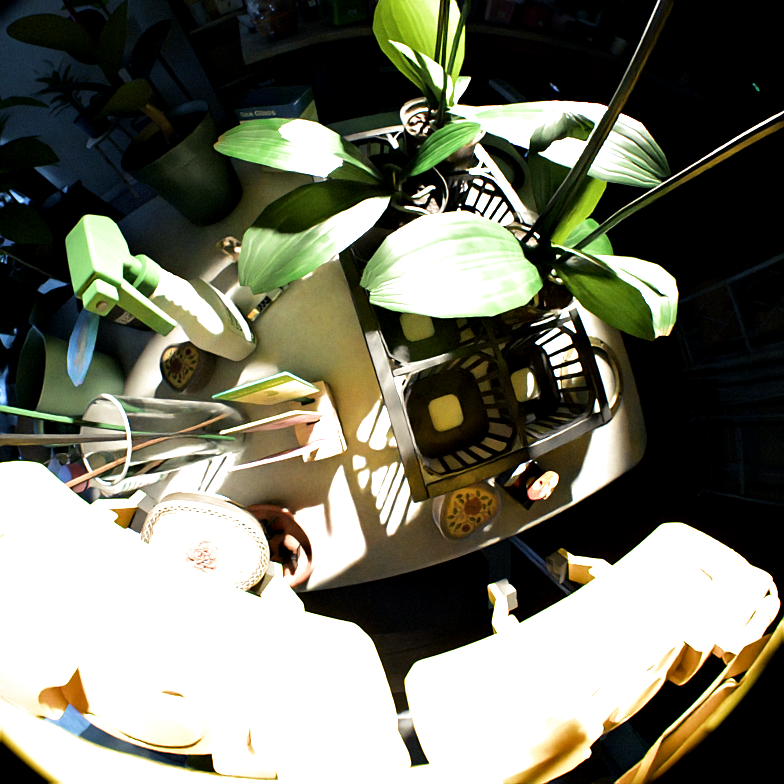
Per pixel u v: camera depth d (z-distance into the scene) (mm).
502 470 227
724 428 758
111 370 325
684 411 864
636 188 1070
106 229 129
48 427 362
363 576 283
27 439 63
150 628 53
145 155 248
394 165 228
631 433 269
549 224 176
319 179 292
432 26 151
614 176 112
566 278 144
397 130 297
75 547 56
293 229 160
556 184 154
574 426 225
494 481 285
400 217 233
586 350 233
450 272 145
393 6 143
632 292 115
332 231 161
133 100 153
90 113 681
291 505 303
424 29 157
